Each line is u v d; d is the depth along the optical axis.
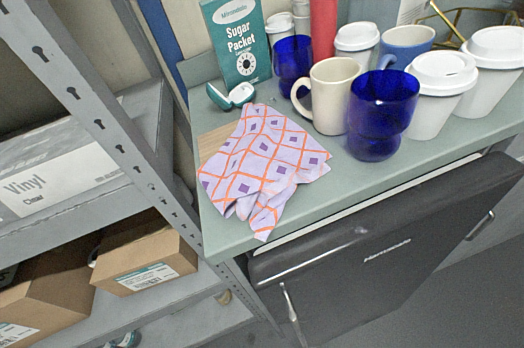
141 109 0.495
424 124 0.319
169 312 0.667
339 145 0.375
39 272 0.571
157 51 0.585
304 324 0.548
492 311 0.870
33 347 0.648
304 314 0.483
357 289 0.485
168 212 0.397
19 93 0.554
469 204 0.353
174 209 0.396
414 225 0.339
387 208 0.344
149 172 0.332
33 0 0.199
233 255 0.321
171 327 0.995
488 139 0.331
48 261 0.603
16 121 0.590
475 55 0.299
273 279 0.318
